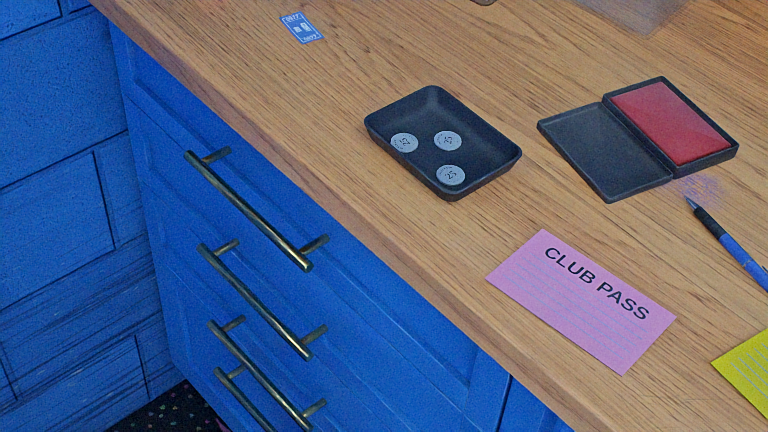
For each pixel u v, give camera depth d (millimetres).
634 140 851
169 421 1664
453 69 918
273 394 1117
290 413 1101
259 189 999
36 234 1268
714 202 811
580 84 913
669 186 822
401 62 922
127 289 1465
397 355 916
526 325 709
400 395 972
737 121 888
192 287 1301
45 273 1323
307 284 1000
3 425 1451
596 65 935
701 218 788
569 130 860
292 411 1101
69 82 1160
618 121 864
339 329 1011
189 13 958
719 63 949
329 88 888
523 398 775
